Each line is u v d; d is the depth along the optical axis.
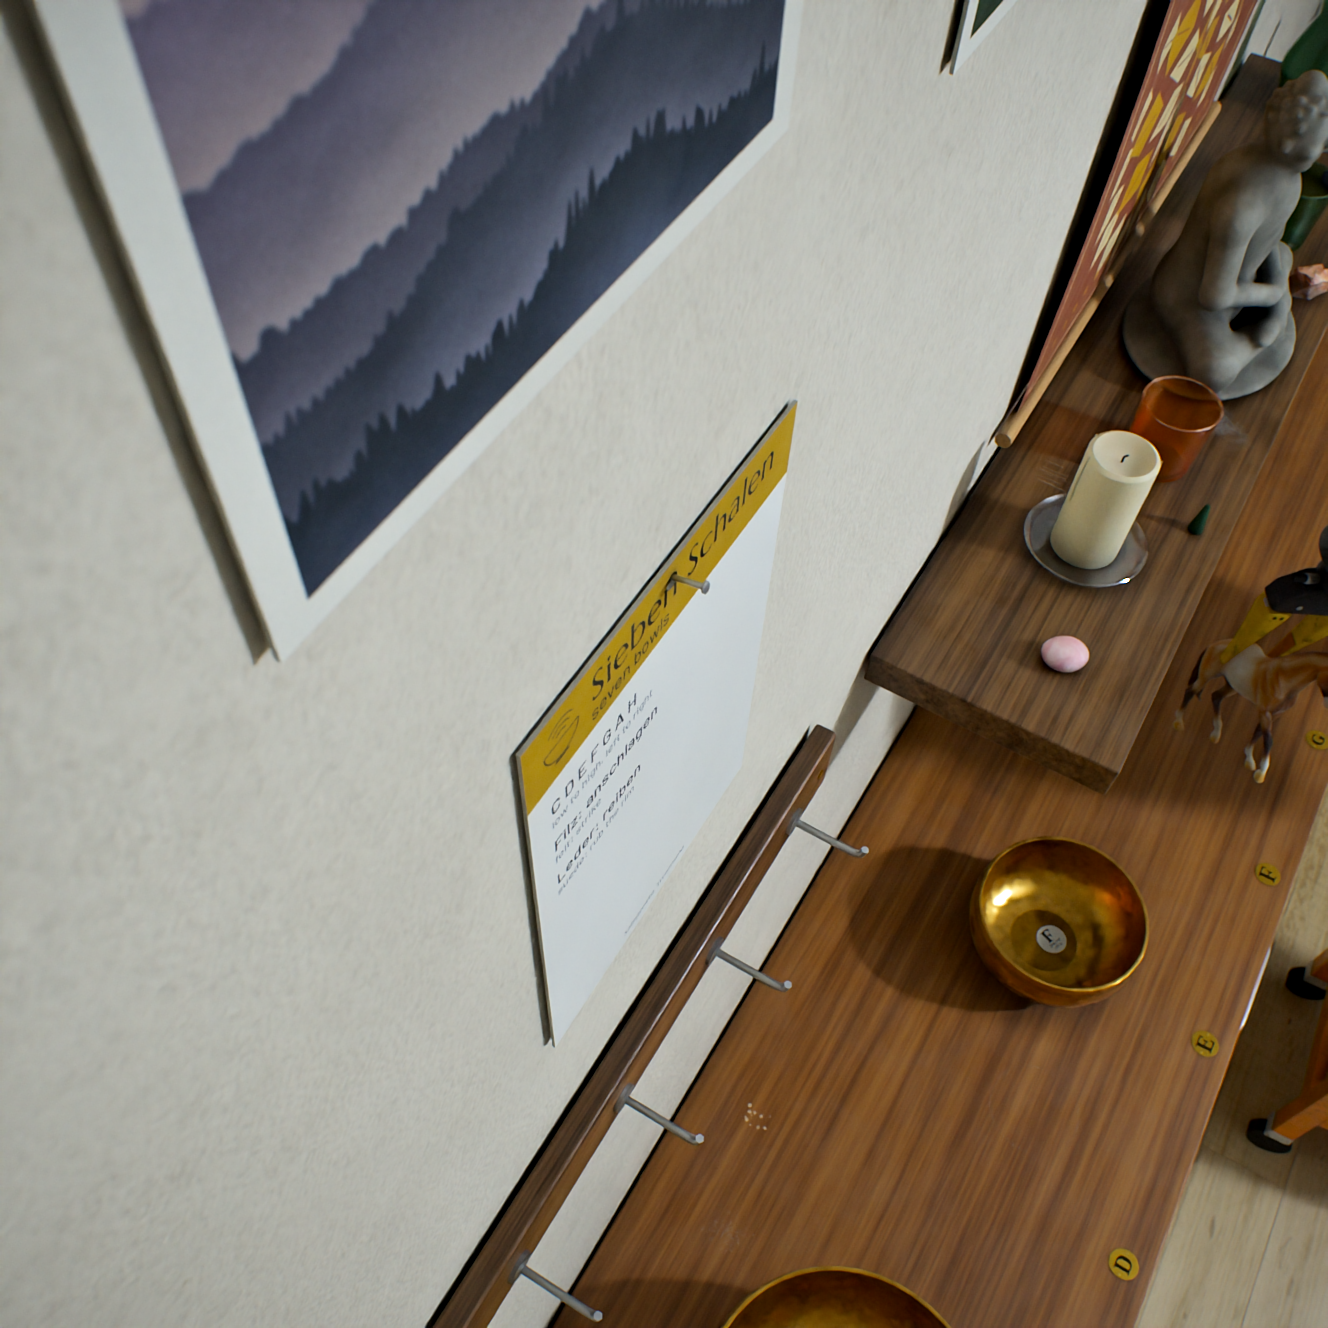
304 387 0.244
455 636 0.365
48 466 0.205
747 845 0.927
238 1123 0.386
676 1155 1.337
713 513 0.513
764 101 0.371
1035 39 0.637
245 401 0.231
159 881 0.288
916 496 0.943
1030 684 1.062
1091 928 1.466
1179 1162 1.348
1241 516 1.852
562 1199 0.842
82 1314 0.352
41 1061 0.279
